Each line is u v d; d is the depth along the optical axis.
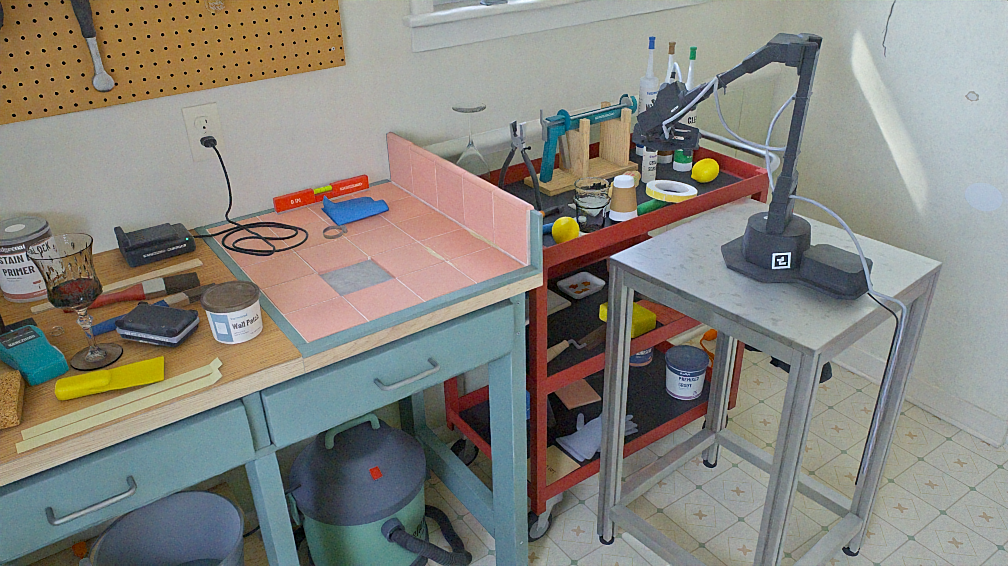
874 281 1.555
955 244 2.301
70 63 1.422
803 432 1.462
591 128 2.243
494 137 2.041
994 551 2.020
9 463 1.061
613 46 2.175
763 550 1.617
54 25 1.385
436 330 1.433
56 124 1.467
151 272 1.511
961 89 2.158
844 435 2.423
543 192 1.998
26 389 1.195
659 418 2.244
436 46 1.844
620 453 1.925
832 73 2.460
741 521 2.127
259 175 1.733
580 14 2.049
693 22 2.317
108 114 1.511
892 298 1.486
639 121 1.646
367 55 1.769
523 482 1.778
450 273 1.490
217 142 1.647
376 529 1.781
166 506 1.605
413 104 1.885
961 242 2.285
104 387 1.172
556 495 2.009
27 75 1.391
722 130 2.581
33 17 1.363
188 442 1.219
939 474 2.267
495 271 1.493
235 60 1.586
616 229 1.729
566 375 1.828
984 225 2.216
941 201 2.297
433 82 1.893
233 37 1.566
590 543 2.072
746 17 2.440
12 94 1.389
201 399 1.191
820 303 1.486
